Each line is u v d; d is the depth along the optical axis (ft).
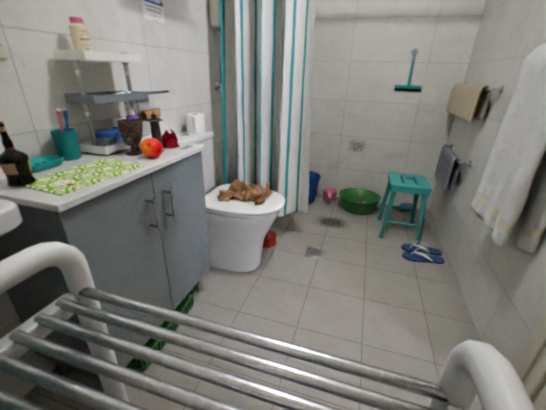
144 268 3.381
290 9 4.841
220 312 4.725
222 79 5.878
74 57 3.055
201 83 6.046
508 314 3.764
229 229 5.079
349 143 8.491
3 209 1.996
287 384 3.667
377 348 4.186
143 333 0.795
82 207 2.487
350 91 7.933
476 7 6.490
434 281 5.593
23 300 3.028
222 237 5.286
